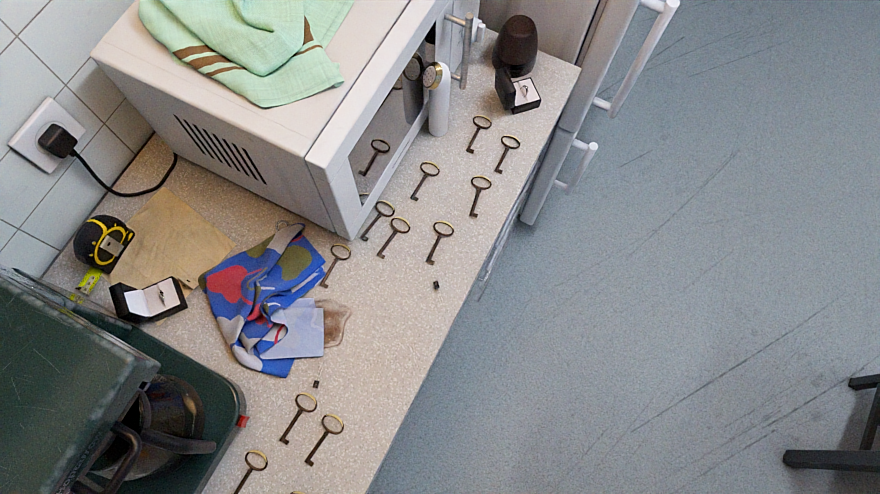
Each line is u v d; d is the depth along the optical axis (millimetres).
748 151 2009
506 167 955
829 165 1994
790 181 1970
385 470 1634
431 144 968
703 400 1712
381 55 706
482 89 1008
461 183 944
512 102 949
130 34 710
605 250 1873
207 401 775
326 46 706
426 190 938
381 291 879
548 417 1690
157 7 693
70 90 777
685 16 2213
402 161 956
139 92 736
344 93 686
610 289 1828
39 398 475
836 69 2137
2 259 798
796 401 1713
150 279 879
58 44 728
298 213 894
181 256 891
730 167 1986
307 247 887
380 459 795
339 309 868
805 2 2247
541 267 1851
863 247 1889
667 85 2100
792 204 1940
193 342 848
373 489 1616
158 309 839
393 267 892
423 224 918
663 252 1874
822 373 1743
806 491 1626
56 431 466
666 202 1936
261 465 790
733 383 1730
